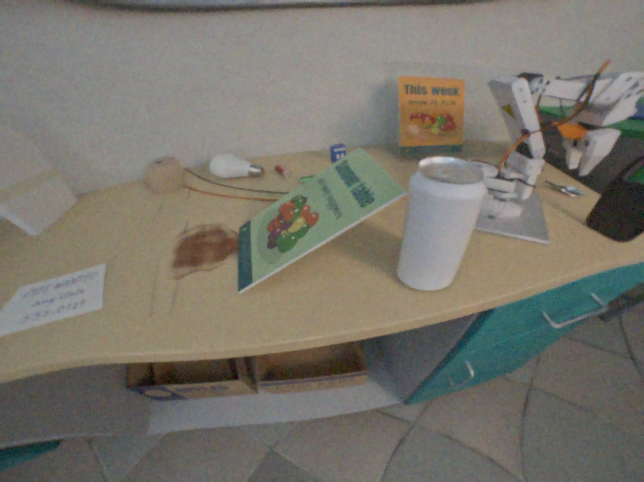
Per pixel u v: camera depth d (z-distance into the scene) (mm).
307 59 518
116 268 393
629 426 820
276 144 662
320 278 367
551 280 335
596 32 563
